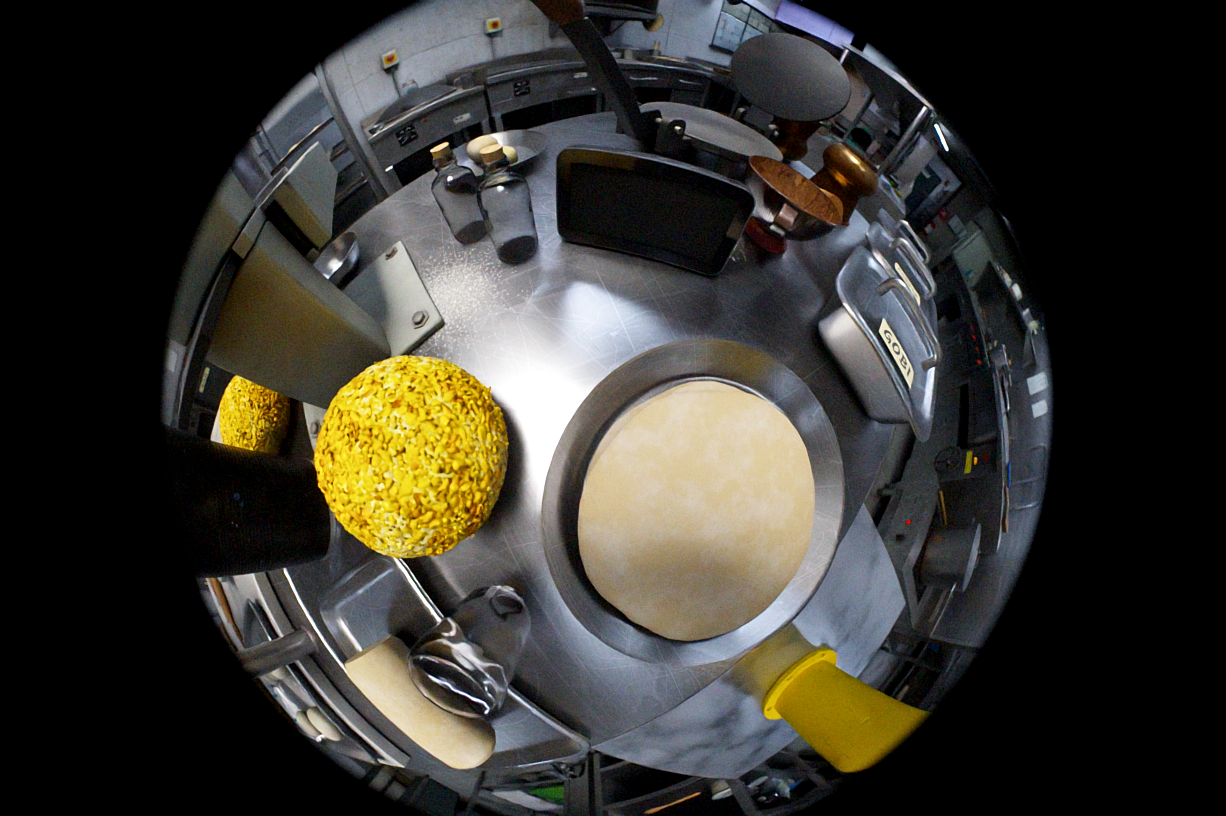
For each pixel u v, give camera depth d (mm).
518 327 187
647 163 131
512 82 569
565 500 152
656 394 180
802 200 195
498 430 128
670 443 157
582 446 161
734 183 129
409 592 134
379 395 84
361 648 107
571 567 141
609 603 143
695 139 205
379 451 76
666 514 148
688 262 200
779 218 159
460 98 518
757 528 148
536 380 178
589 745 93
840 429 185
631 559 141
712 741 135
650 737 142
